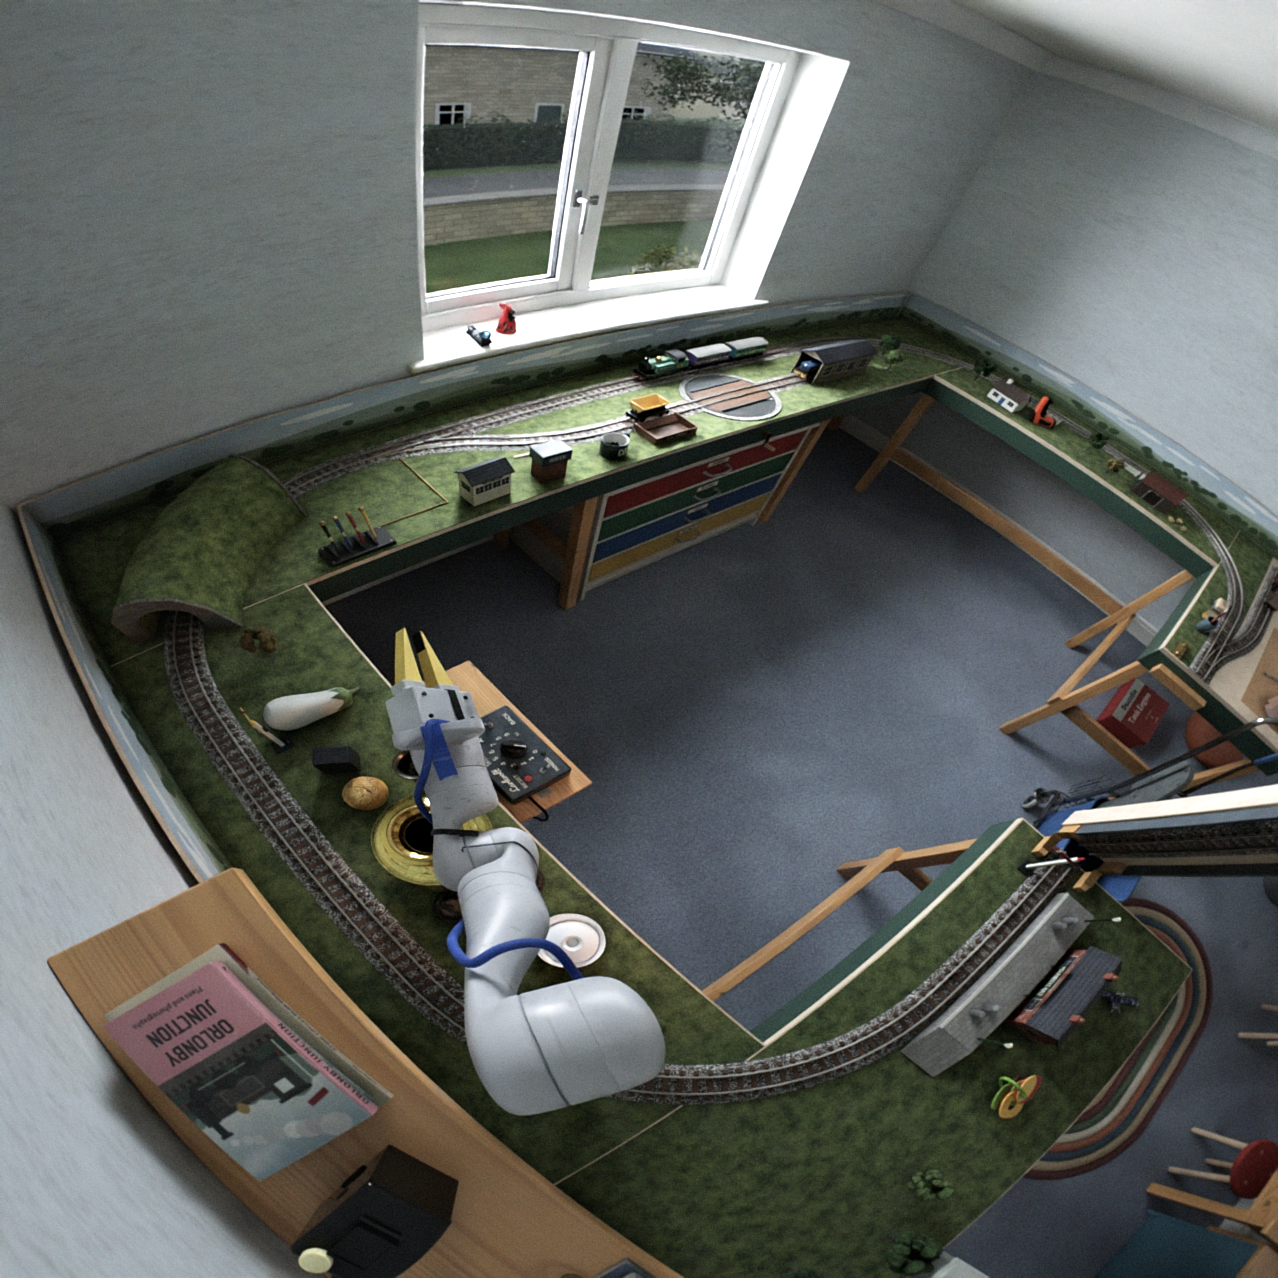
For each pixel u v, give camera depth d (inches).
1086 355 85.02
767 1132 30.82
